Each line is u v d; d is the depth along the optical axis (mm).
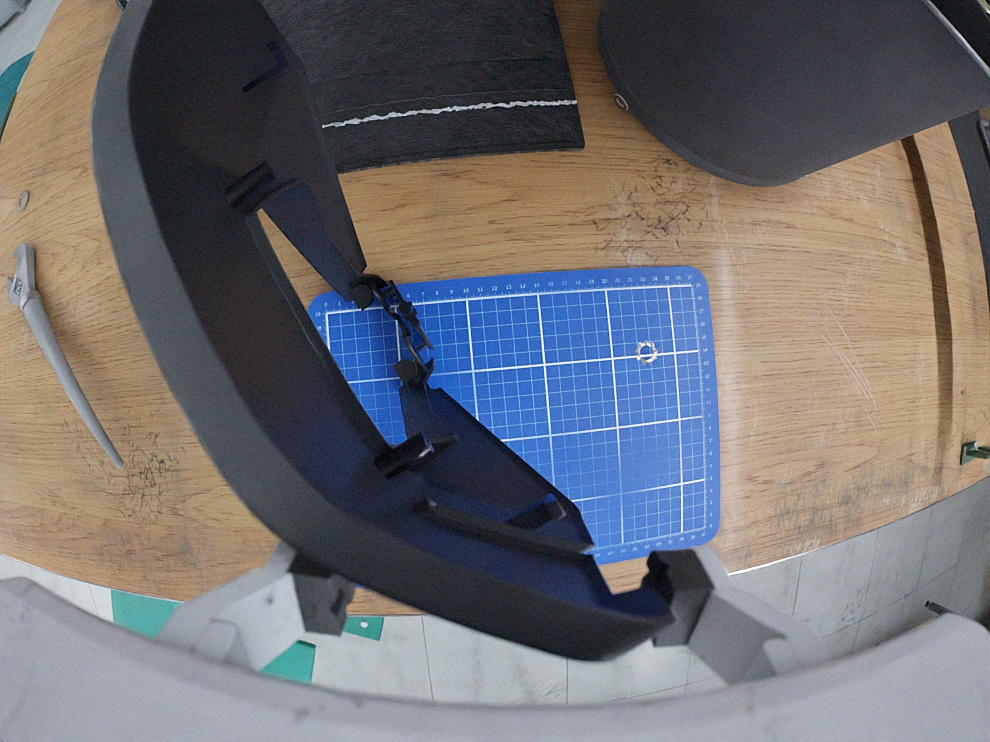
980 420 368
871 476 354
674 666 1219
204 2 103
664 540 338
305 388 153
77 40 304
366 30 322
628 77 308
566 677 1200
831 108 193
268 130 193
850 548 1256
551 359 333
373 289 293
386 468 165
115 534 315
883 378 354
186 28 101
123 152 75
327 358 191
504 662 1189
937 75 115
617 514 336
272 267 184
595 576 121
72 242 311
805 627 68
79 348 313
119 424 316
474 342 330
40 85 302
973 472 368
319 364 186
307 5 319
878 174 355
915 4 85
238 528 323
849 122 197
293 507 76
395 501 156
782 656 62
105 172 75
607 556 336
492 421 330
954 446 364
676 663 1220
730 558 345
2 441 305
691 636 87
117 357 316
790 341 347
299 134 213
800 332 347
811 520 349
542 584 109
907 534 1277
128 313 316
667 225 340
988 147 240
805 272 348
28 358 308
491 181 333
